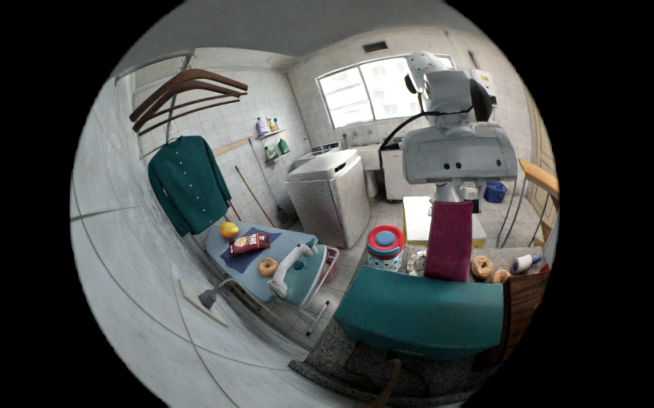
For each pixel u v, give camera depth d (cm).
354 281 23.8
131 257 7.1
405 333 13.0
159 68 38.2
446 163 14.0
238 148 166.7
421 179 17.0
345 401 9.0
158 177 54.9
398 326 14.4
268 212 214.1
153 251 15.7
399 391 10.4
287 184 161.7
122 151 13.8
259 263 58.5
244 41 8.0
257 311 126.1
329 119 241.3
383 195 246.4
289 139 240.1
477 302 9.8
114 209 6.5
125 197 11.7
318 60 173.7
